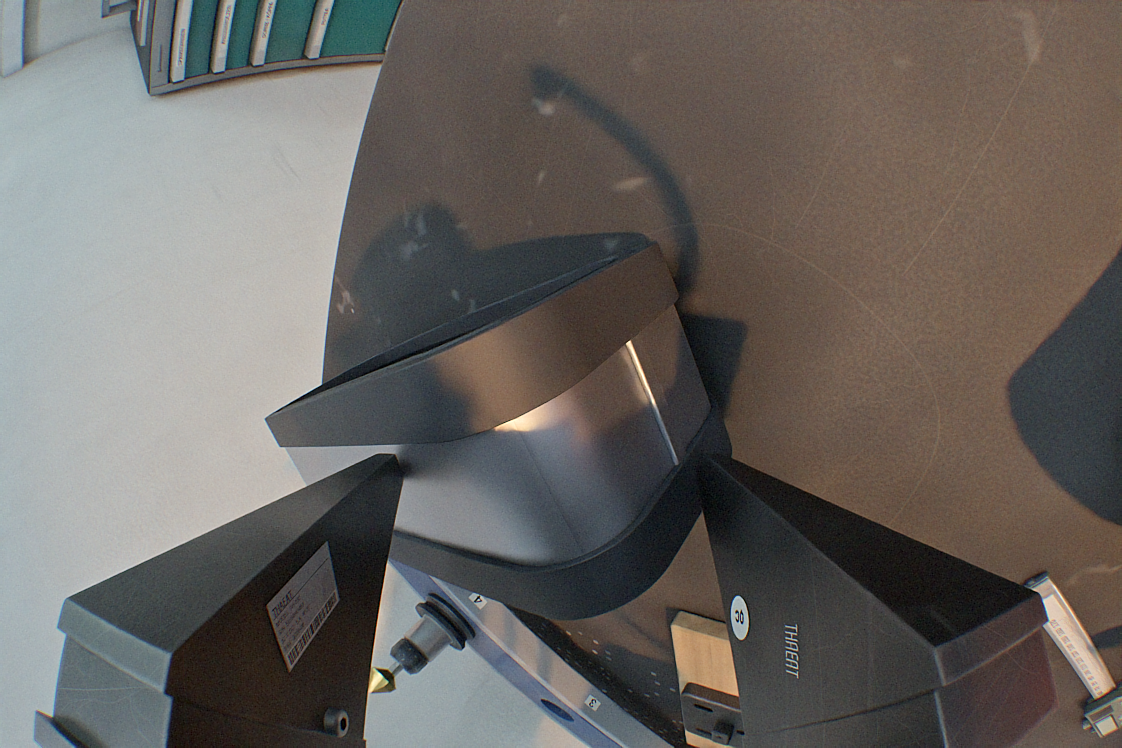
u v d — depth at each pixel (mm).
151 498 335
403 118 189
